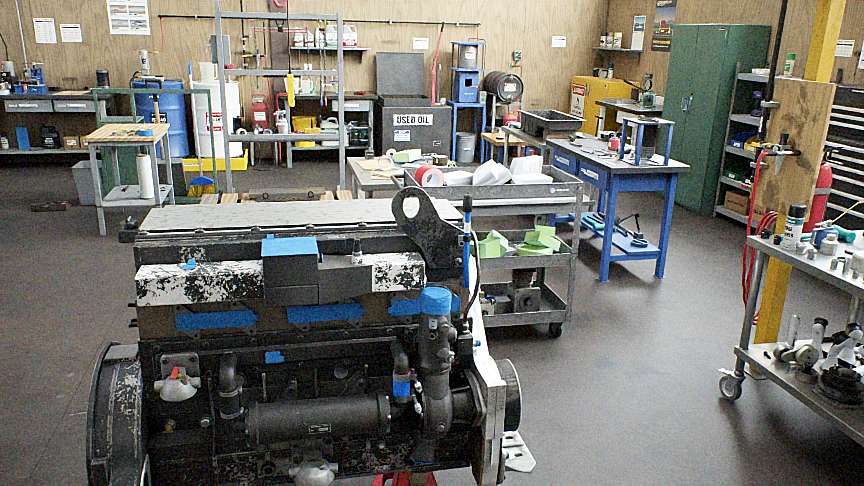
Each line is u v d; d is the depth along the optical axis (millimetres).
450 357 1895
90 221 6051
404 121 8556
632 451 2951
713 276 5091
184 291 1748
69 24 7983
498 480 2088
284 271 1743
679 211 6903
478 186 3548
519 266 3748
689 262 5386
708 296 4703
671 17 7893
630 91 8610
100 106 7766
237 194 6563
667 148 4674
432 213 1921
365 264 1840
